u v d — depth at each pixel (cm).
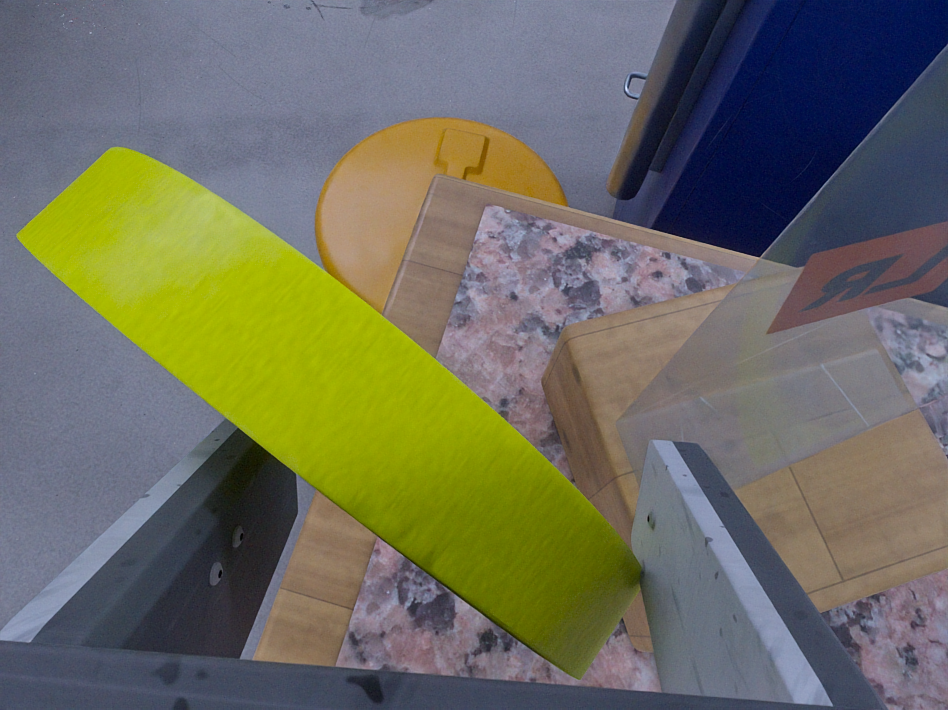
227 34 152.4
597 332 20.3
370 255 86.6
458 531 7.4
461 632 21.4
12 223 129.9
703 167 61.4
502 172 93.1
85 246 7.9
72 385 118.0
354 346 7.2
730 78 52.4
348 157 92.5
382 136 94.3
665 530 9.0
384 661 20.9
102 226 8.0
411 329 25.6
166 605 6.3
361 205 89.5
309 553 22.2
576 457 22.2
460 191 28.3
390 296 26.2
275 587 107.1
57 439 114.1
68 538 108.0
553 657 8.8
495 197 28.3
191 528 7.0
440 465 7.3
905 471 19.2
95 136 139.1
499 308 26.0
